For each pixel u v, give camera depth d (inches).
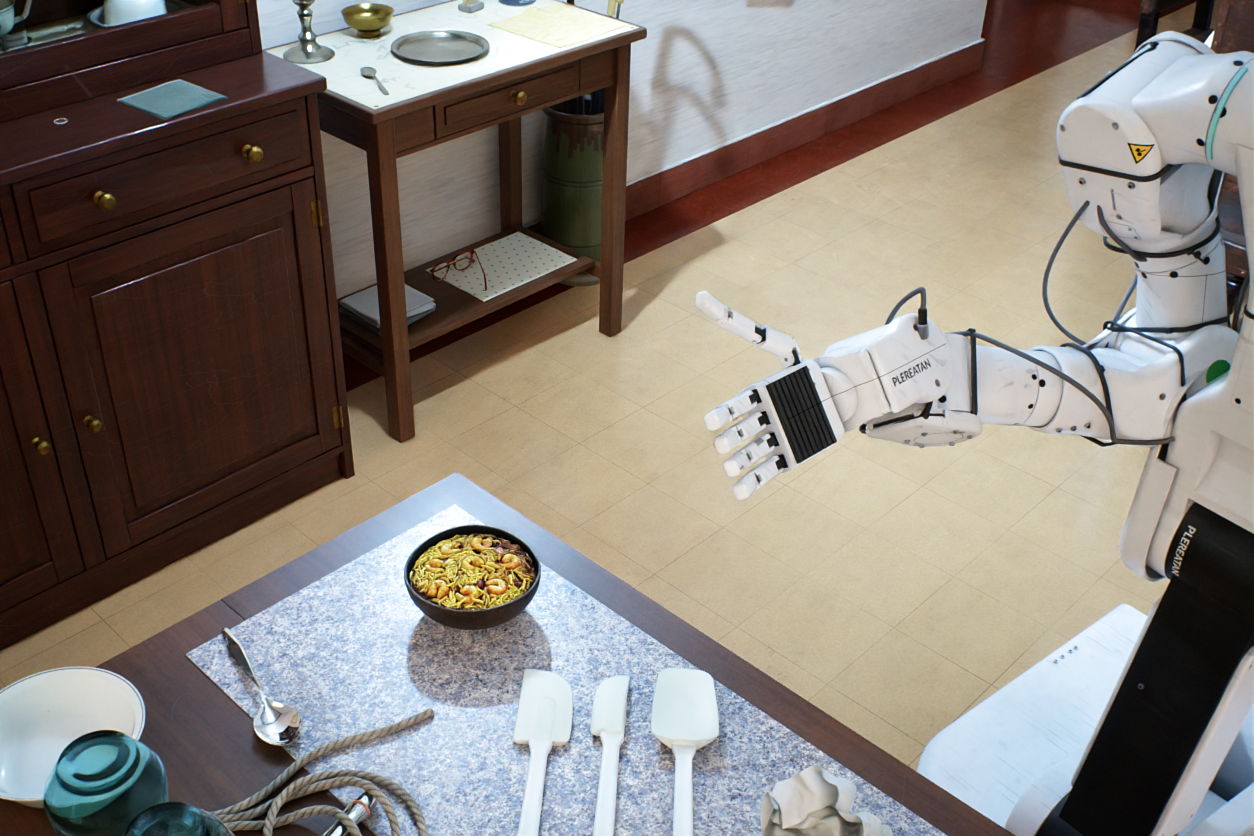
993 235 148.46
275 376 98.28
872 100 176.88
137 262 85.71
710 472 110.11
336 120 100.95
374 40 108.02
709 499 107.05
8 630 90.74
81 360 85.65
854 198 155.86
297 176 92.16
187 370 92.23
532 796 43.66
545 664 49.19
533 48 107.04
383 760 45.19
